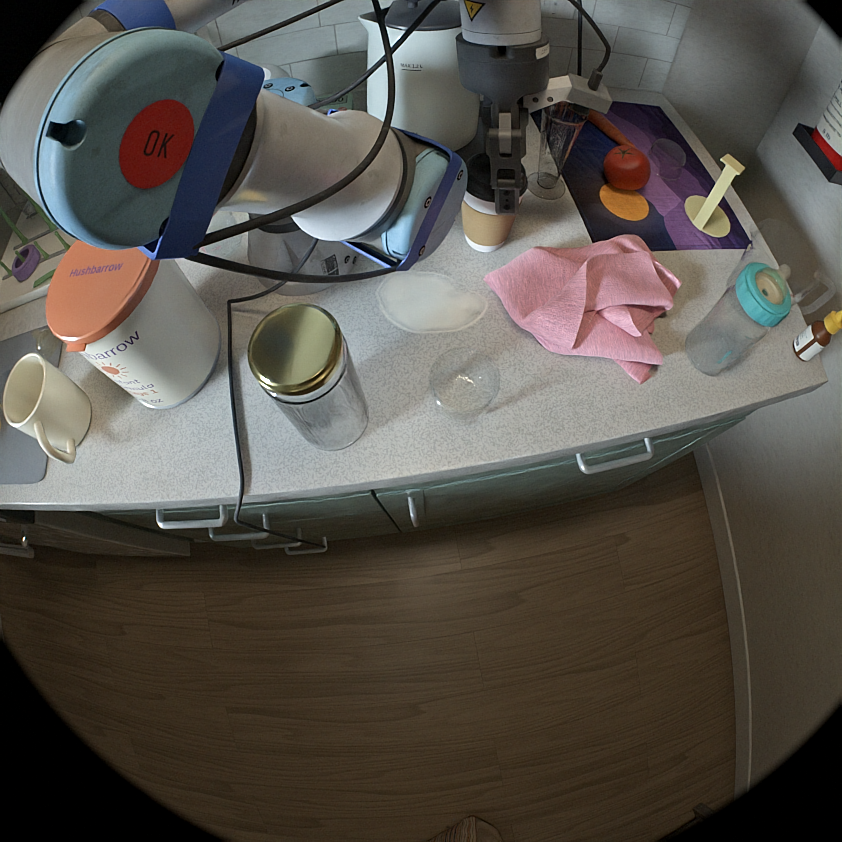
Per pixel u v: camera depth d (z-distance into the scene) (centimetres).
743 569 108.0
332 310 47.0
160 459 39.9
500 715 102.6
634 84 67.8
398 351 45.4
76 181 8.7
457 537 124.3
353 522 83.1
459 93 46.6
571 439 42.2
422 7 39.4
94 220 10.0
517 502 95.5
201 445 40.7
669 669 106.6
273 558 119.4
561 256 46.3
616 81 67.2
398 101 46.5
